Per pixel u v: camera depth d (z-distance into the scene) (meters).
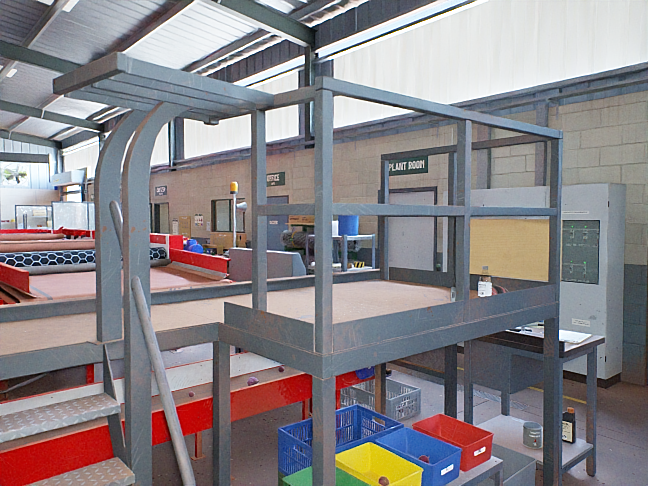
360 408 3.171
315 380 1.765
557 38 5.730
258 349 2.039
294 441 2.716
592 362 3.274
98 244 1.890
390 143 7.499
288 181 9.465
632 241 5.102
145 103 2.000
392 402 4.059
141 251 1.779
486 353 3.327
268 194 9.979
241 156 10.381
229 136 11.296
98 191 1.875
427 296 3.012
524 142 2.944
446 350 3.382
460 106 6.610
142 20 9.492
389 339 1.949
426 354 3.632
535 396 4.752
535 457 3.108
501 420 3.661
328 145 1.717
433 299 2.902
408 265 7.430
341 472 2.169
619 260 5.084
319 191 1.719
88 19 9.689
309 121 8.839
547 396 2.871
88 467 1.784
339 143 8.529
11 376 1.776
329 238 1.733
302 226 9.070
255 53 10.395
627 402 4.625
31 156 2.685
